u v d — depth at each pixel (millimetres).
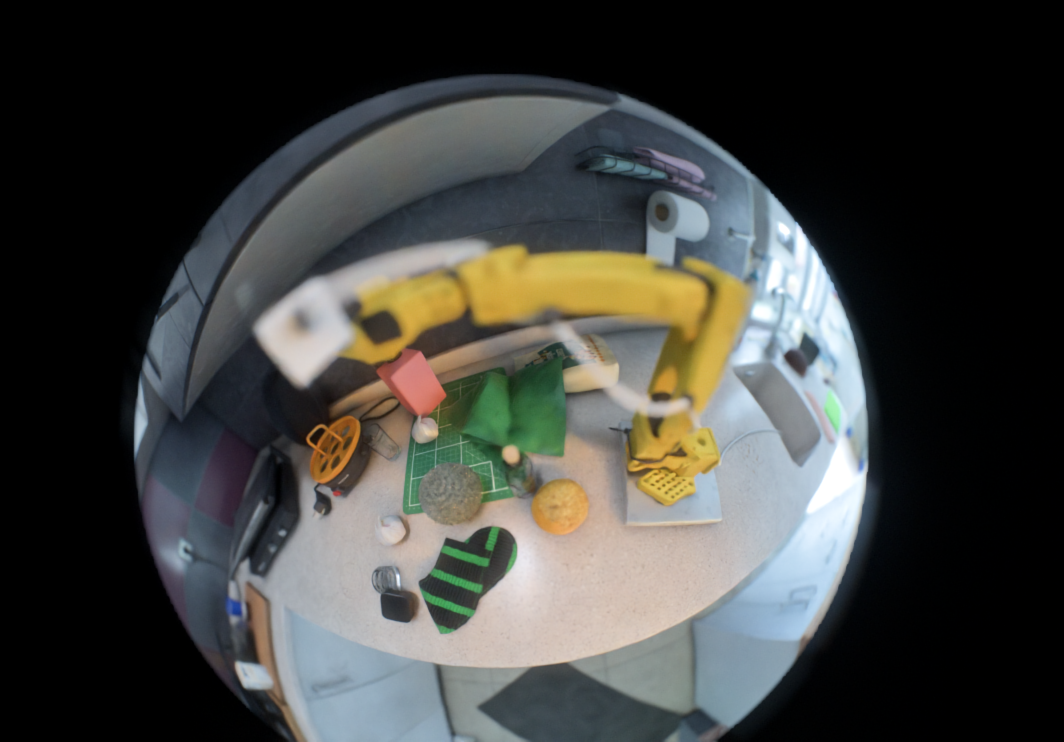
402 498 334
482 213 231
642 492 231
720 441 239
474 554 252
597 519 246
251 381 349
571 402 360
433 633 203
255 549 276
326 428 331
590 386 337
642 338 420
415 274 311
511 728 413
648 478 222
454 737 362
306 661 193
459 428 382
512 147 74
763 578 362
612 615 174
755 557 125
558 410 333
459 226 248
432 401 418
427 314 101
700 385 93
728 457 220
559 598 204
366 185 73
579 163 130
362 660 367
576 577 214
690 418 116
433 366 487
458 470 260
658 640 555
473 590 225
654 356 377
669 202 127
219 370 247
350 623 216
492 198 207
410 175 92
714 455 161
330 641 313
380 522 265
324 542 317
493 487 306
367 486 368
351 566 279
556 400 335
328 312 64
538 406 348
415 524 302
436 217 224
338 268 247
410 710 348
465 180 161
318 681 173
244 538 213
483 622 205
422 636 201
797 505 108
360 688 272
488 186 186
